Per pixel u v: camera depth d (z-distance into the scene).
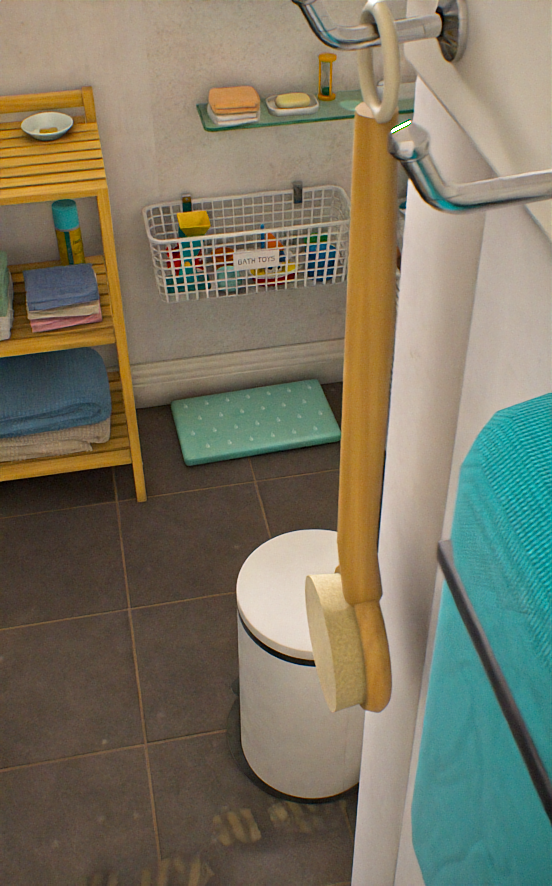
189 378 2.654
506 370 0.403
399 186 2.432
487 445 0.248
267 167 2.333
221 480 2.468
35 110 2.095
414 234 0.496
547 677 0.214
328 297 2.594
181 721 1.958
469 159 0.411
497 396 0.416
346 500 0.495
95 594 2.201
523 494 0.232
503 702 0.239
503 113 0.330
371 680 0.537
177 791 1.847
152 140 2.239
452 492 0.492
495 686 0.243
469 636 0.263
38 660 2.070
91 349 2.427
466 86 0.358
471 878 0.291
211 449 2.505
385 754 0.725
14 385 2.316
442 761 0.305
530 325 0.374
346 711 1.664
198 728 1.946
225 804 1.827
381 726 0.725
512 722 0.235
